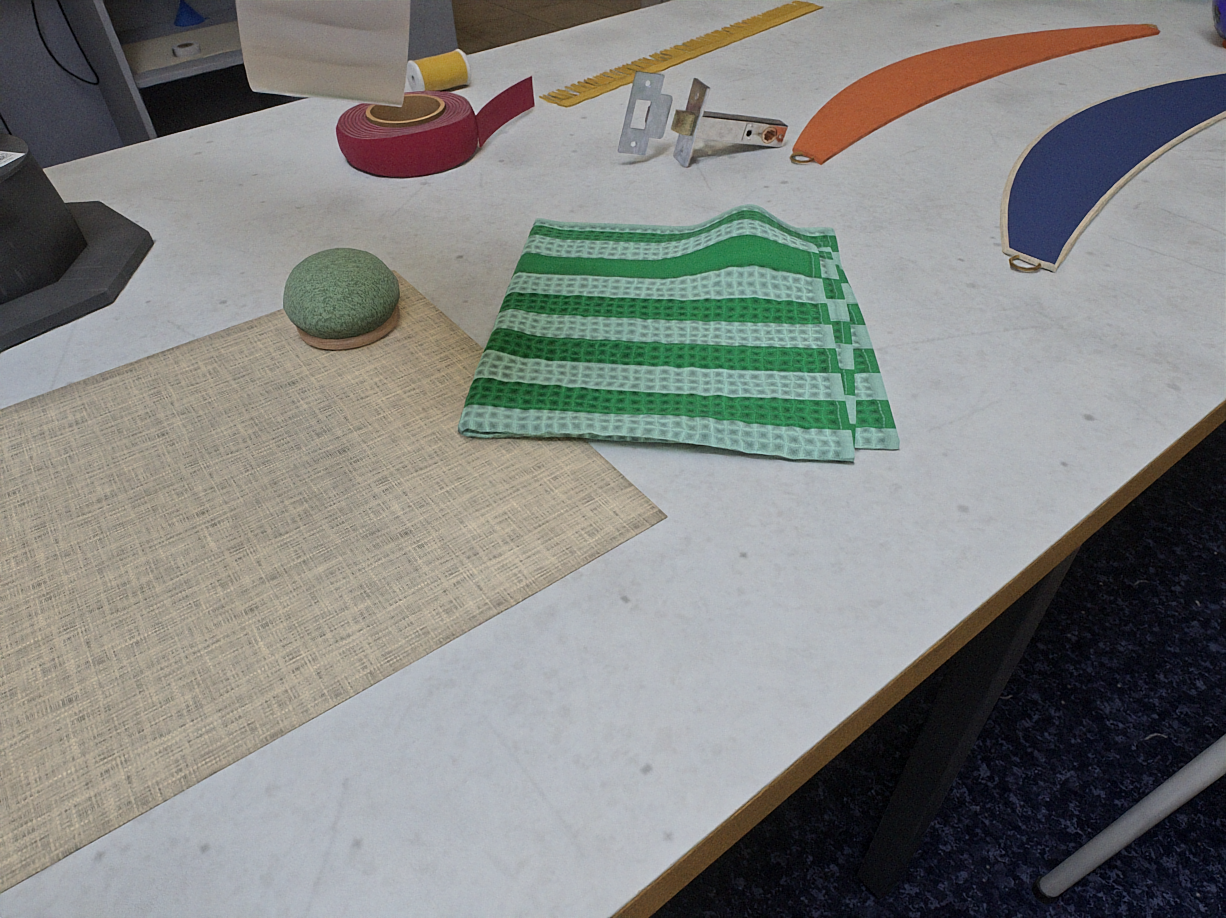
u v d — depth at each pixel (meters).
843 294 0.524
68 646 0.356
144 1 2.224
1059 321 0.505
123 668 0.346
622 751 0.312
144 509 0.416
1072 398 0.452
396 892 0.278
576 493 0.412
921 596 0.359
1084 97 0.764
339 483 0.424
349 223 0.639
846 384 0.457
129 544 0.399
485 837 0.290
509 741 0.317
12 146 0.561
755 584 0.367
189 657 0.349
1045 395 0.455
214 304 0.560
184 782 0.308
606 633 0.351
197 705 0.332
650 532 0.393
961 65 0.823
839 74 0.835
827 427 0.428
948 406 0.451
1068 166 0.647
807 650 0.341
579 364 0.477
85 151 2.344
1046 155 0.665
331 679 0.338
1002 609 0.384
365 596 0.369
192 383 0.492
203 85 2.415
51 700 0.336
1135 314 0.508
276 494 0.420
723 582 0.369
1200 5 0.951
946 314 0.516
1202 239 0.570
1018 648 0.639
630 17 1.010
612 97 0.814
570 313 0.517
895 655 0.338
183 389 0.488
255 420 0.464
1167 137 0.682
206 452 0.446
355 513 0.408
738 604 0.360
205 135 0.785
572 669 0.339
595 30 0.977
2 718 0.331
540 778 0.305
